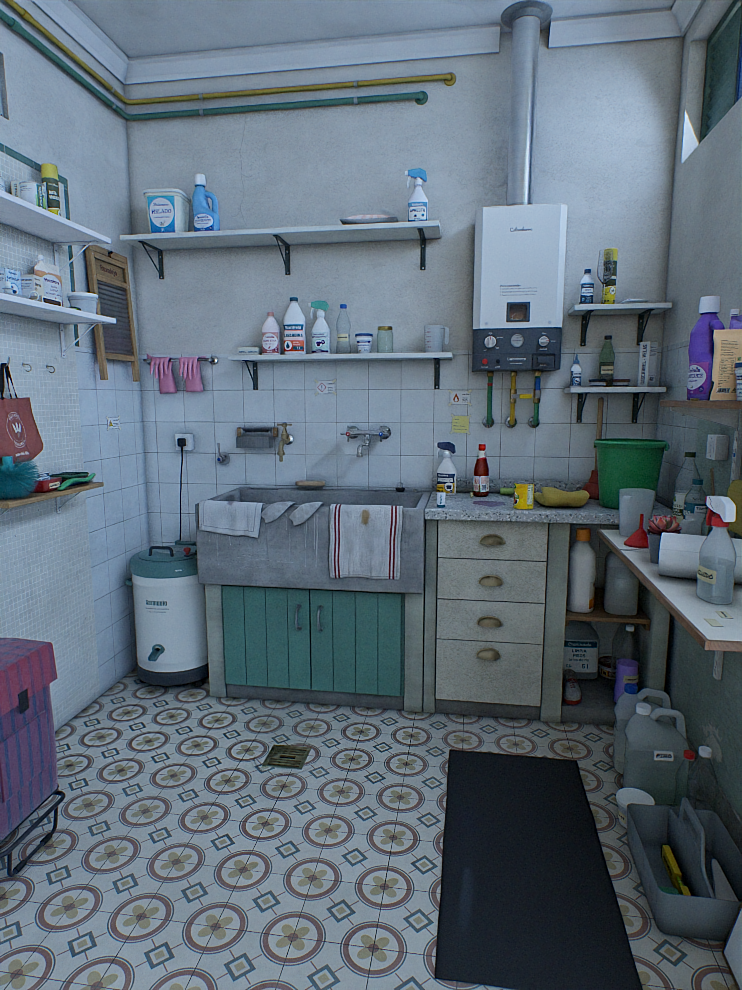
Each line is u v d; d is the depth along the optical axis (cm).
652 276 271.4
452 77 271.0
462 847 188.7
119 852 187.5
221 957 152.1
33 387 238.4
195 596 288.4
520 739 249.2
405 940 156.7
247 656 276.8
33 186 210.2
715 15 230.5
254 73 283.7
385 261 287.9
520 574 253.1
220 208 295.9
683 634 238.9
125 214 298.2
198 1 244.6
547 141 269.7
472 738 250.0
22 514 234.1
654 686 253.1
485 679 262.2
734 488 180.7
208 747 244.0
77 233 234.0
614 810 206.1
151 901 169.1
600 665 289.4
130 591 310.5
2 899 169.9
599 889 172.3
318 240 285.2
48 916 164.3
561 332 261.7
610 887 172.9
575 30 258.4
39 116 238.1
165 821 201.2
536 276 257.2
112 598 294.9
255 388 306.0
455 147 275.8
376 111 278.6
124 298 293.3
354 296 292.5
